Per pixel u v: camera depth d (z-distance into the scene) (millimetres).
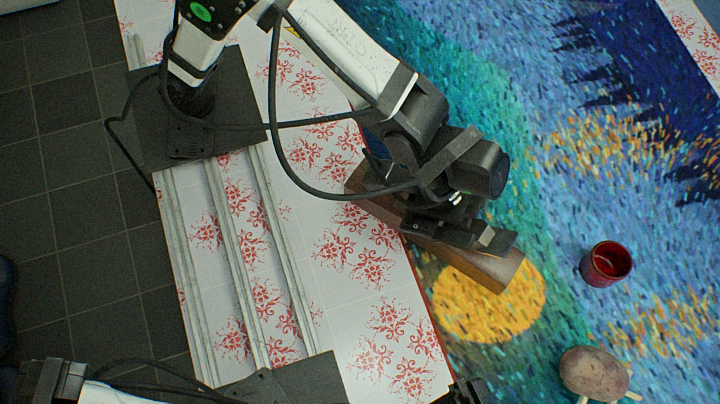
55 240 1754
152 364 754
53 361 481
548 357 858
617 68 1058
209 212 936
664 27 1096
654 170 980
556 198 956
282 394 797
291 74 1041
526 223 938
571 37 1083
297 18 582
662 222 944
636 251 924
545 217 943
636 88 1042
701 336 874
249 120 973
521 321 877
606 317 882
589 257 866
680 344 869
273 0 567
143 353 1632
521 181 967
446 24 1088
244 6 565
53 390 472
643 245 928
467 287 896
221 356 850
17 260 1728
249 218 934
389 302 886
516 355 858
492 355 857
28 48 2018
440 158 670
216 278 895
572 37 1083
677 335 874
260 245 917
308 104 1018
